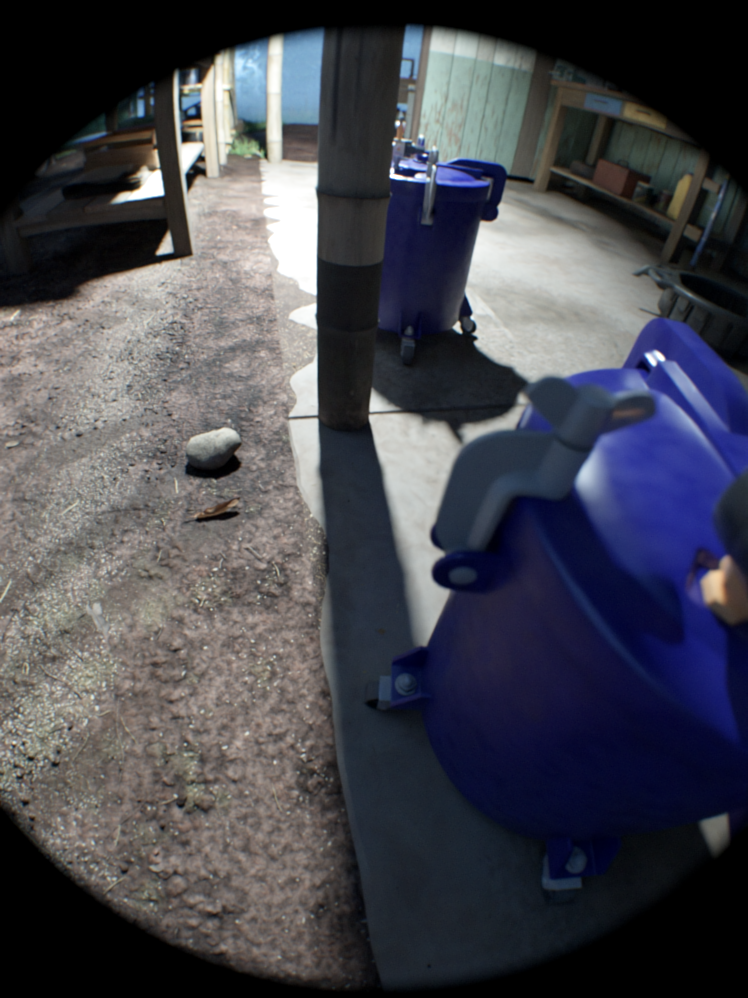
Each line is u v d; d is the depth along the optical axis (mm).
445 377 1009
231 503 677
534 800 287
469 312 1100
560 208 2745
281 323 1122
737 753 137
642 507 200
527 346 1168
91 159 1473
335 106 458
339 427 829
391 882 383
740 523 136
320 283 645
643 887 380
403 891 378
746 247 2106
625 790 206
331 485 735
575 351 1186
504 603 239
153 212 1289
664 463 219
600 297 1539
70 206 1200
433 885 383
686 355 279
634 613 170
